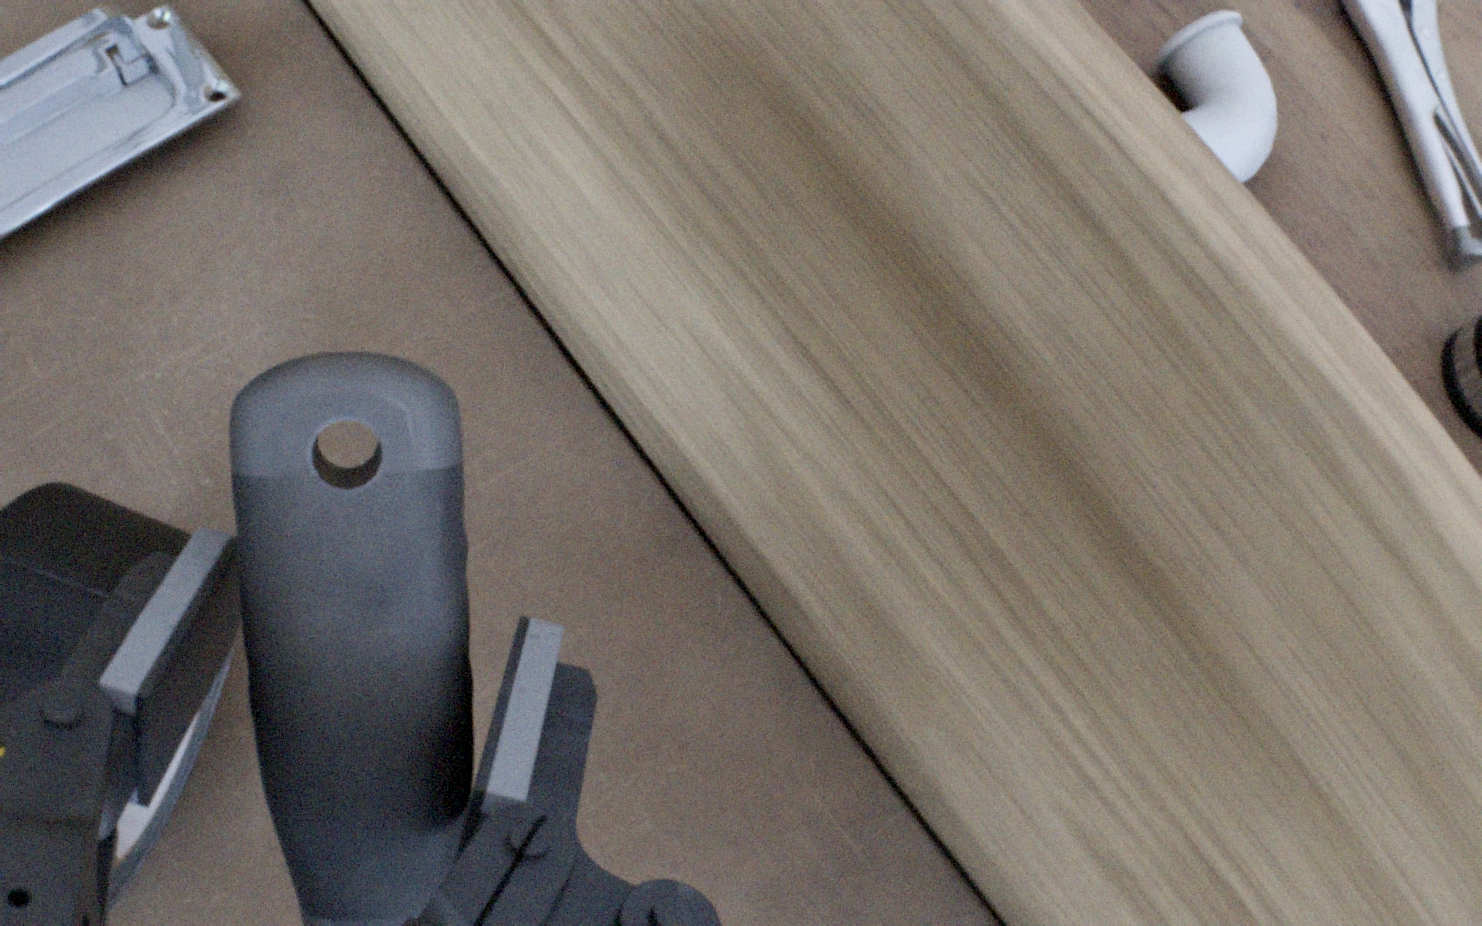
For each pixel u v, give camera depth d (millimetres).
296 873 163
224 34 473
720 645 426
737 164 291
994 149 218
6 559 275
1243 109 490
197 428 412
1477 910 211
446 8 380
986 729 345
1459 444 500
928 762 391
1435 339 520
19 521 285
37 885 108
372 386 155
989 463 273
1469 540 179
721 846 400
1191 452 218
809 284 295
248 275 437
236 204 446
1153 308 207
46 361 407
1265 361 192
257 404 153
